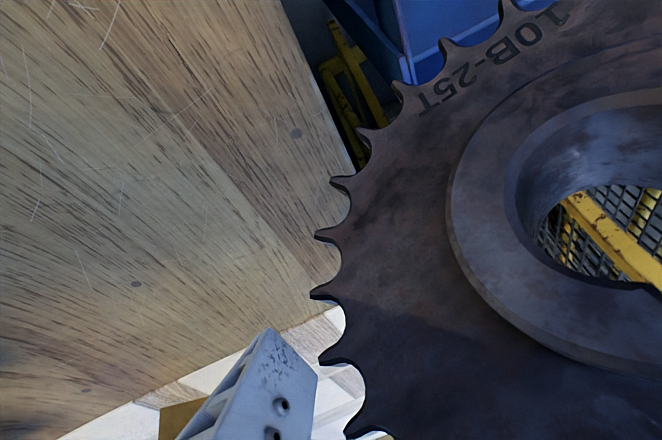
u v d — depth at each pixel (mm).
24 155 161
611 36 83
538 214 80
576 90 61
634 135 64
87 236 197
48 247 196
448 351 79
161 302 249
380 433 607
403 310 87
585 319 51
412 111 104
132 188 184
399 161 101
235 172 193
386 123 626
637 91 57
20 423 300
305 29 994
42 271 205
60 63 141
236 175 195
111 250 208
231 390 74
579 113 60
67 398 297
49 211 181
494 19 221
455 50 103
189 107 164
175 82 155
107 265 214
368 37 227
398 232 94
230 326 290
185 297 252
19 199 174
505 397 71
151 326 264
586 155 70
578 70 62
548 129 62
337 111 1152
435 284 85
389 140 105
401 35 178
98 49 141
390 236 95
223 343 304
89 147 165
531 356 71
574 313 51
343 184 108
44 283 212
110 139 165
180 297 250
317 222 235
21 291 211
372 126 942
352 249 99
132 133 165
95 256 208
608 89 58
